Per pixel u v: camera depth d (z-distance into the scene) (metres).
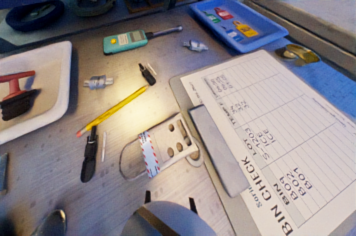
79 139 0.180
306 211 0.133
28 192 0.146
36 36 0.605
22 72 0.217
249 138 0.176
